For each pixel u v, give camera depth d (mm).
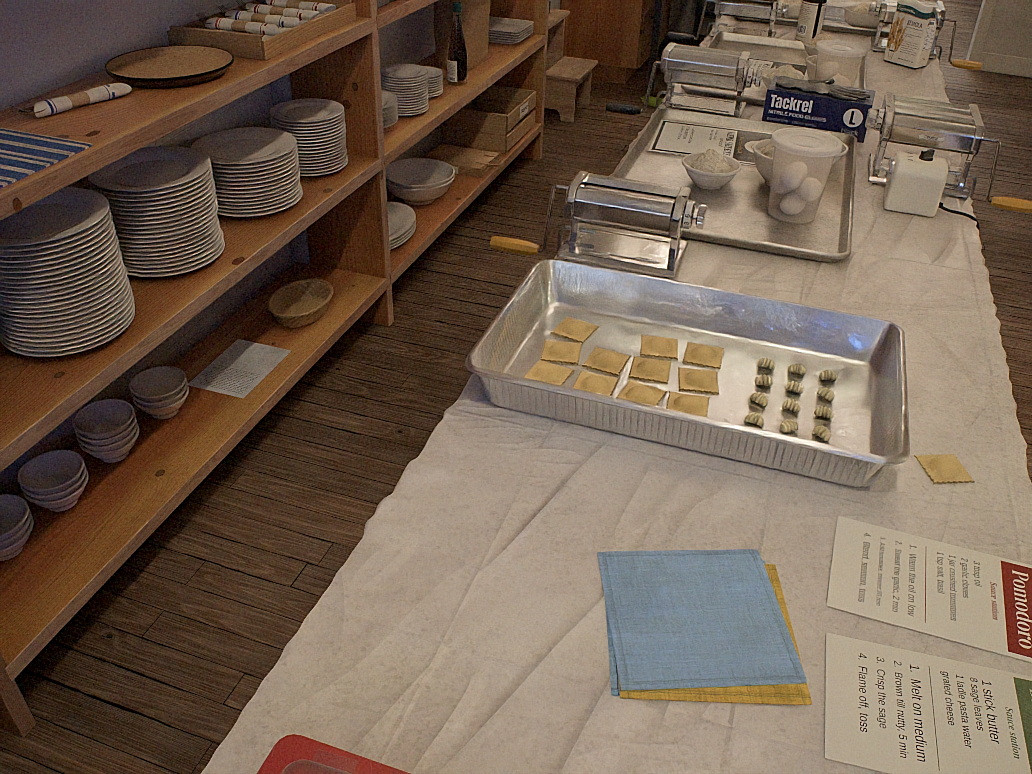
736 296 1255
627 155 1804
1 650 1665
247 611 2004
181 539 2181
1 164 1505
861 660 817
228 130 2381
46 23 1837
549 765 725
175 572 2091
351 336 2972
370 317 3034
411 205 3408
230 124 2528
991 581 902
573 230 1477
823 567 917
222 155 2263
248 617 1990
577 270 1315
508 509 975
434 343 2952
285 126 2445
